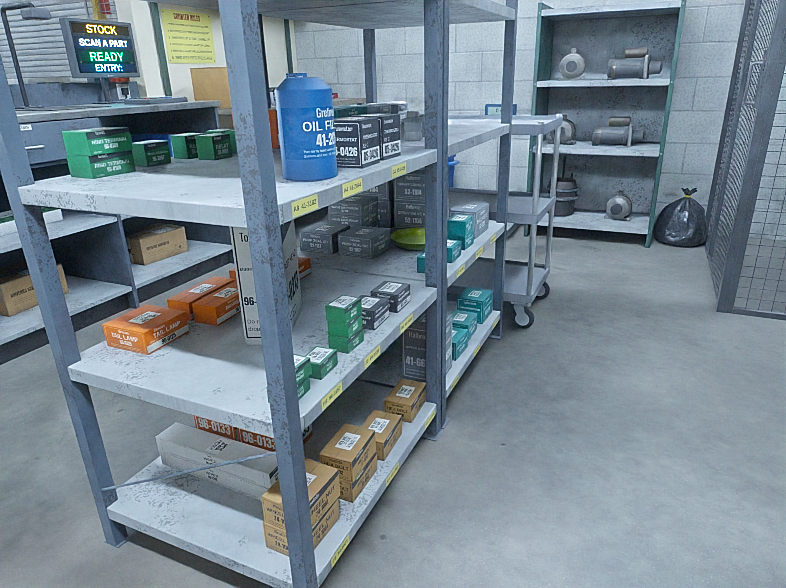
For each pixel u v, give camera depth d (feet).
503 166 6.920
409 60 13.683
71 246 9.174
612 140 11.517
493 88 13.086
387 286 4.666
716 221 10.392
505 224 7.196
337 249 6.166
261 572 3.696
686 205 11.307
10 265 8.474
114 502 4.332
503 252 7.313
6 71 19.555
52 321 3.690
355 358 3.836
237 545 3.904
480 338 6.859
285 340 2.941
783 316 8.036
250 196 2.635
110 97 9.920
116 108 8.136
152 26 10.679
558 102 12.569
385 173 3.769
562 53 12.192
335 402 5.588
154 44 10.774
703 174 11.903
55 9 17.625
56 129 7.380
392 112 6.865
